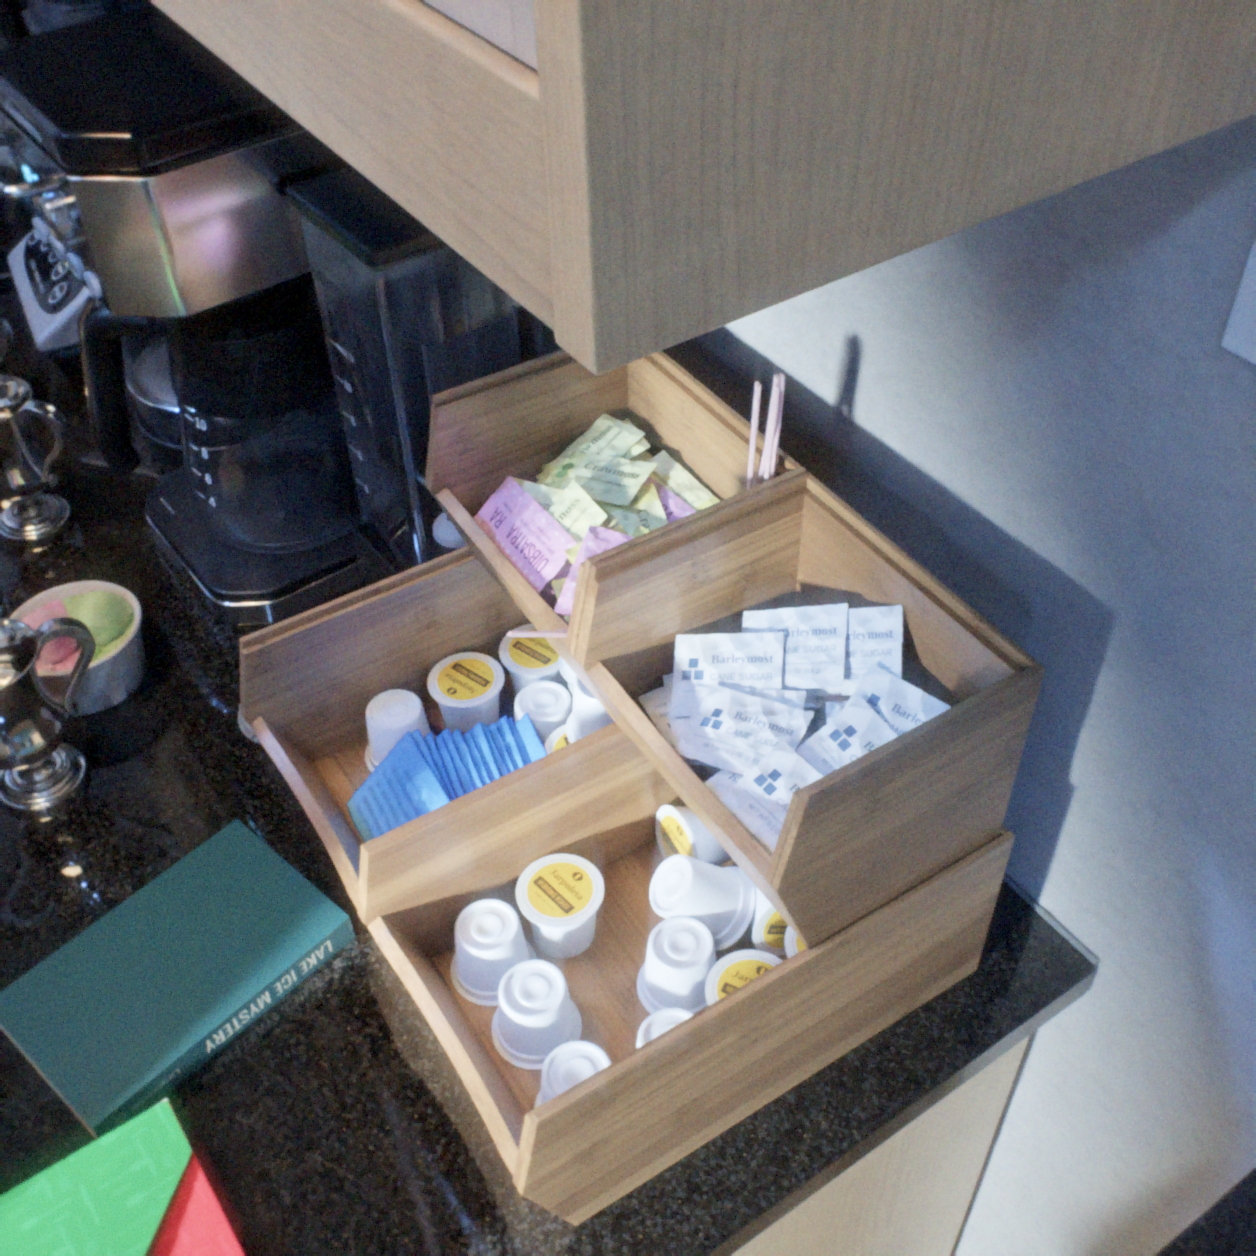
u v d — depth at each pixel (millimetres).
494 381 810
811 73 310
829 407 806
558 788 779
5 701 834
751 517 721
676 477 828
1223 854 682
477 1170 724
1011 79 350
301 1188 718
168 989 781
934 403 725
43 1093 760
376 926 754
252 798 909
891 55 321
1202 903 710
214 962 793
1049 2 341
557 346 1078
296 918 814
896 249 362
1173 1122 812
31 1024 766
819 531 735
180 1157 678
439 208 367
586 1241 696
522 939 780
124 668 960
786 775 672
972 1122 927
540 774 761
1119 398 617
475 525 814
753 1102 734
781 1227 813
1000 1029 777
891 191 348
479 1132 739
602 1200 700
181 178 786
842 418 800
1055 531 687
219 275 834
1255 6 391
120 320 960
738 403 888
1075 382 635
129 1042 757
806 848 604
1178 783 688
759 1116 742
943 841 682
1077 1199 944
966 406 705
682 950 761
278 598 1010
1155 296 577
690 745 705
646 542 698
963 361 693
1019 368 662
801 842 598
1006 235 633
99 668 940
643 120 291
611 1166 681
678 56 287
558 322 331
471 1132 739
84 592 995
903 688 686
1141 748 700
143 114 774
